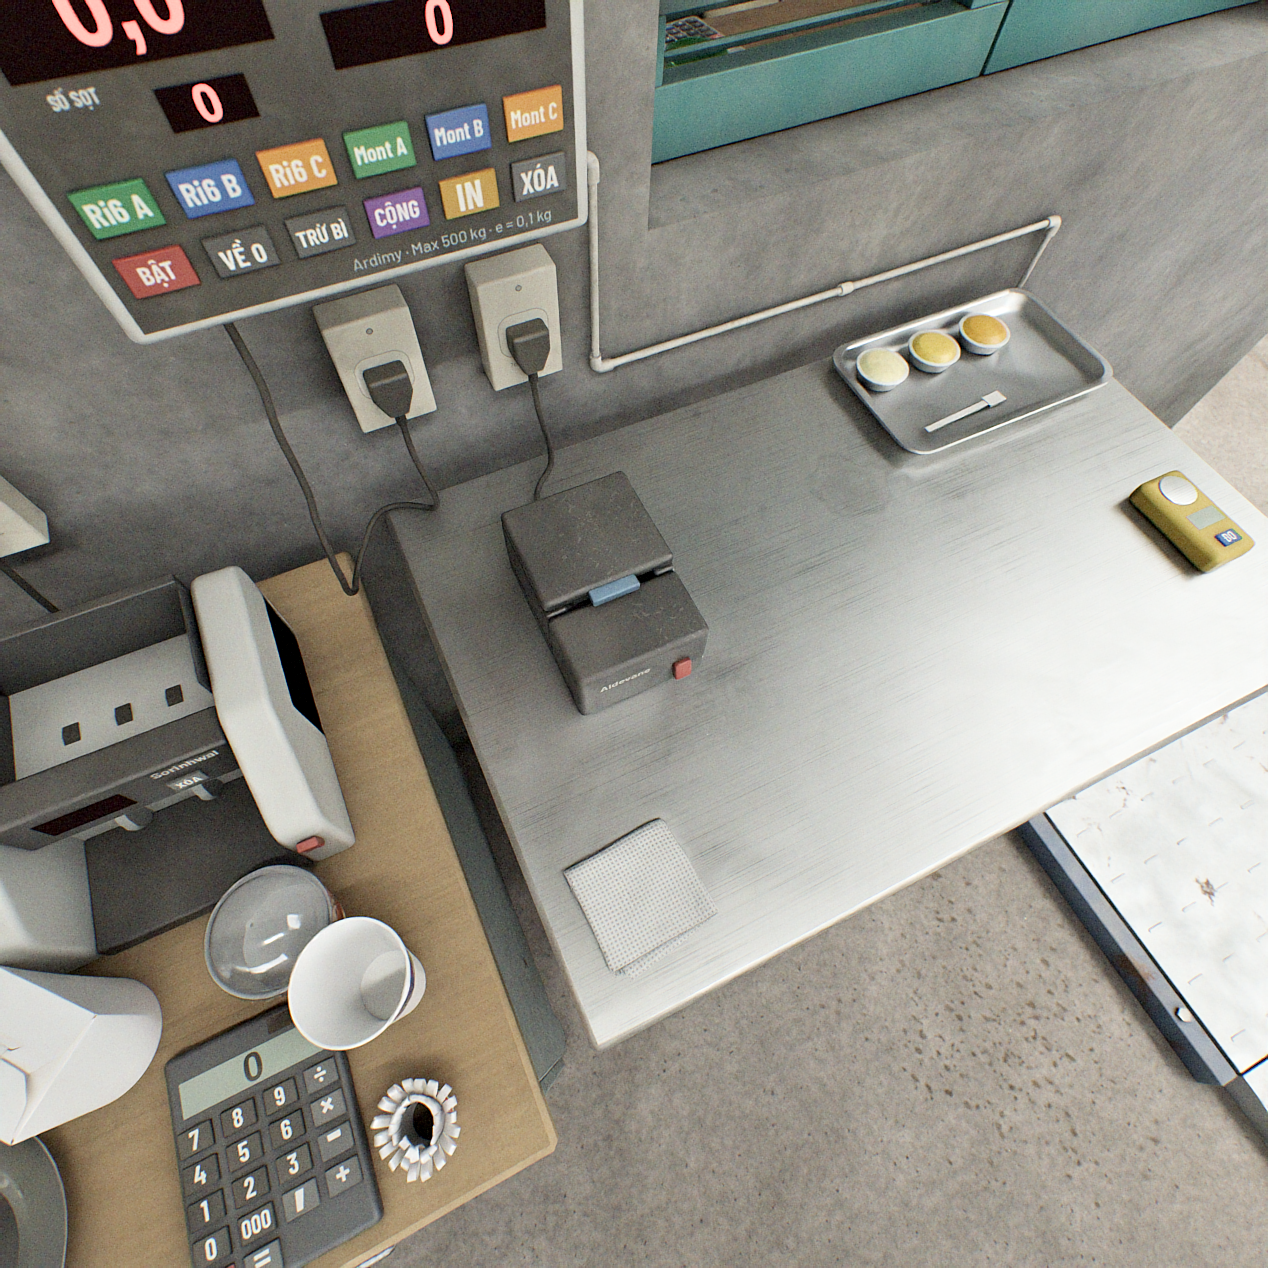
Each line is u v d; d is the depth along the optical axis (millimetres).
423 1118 549
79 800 522
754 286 778
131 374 564
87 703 596
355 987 575
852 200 739
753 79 679
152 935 597
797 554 738
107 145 335
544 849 596
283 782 551
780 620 701
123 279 382
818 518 759
